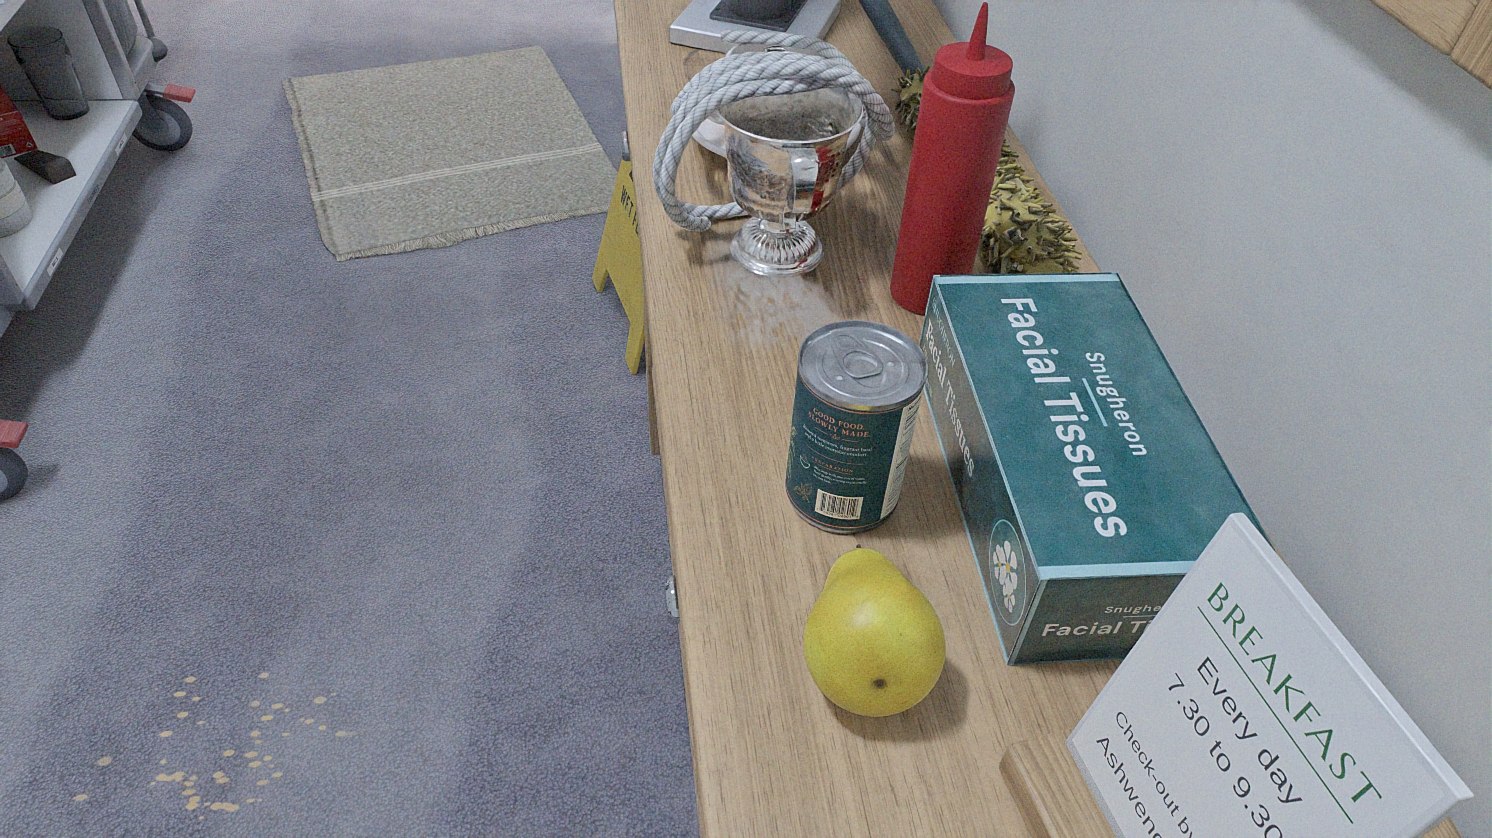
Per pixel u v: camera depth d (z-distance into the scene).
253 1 2.856
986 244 0.760
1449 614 0.498
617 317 1.964
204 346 1.850
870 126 0.743
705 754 0.483
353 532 1.569
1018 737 0.497
